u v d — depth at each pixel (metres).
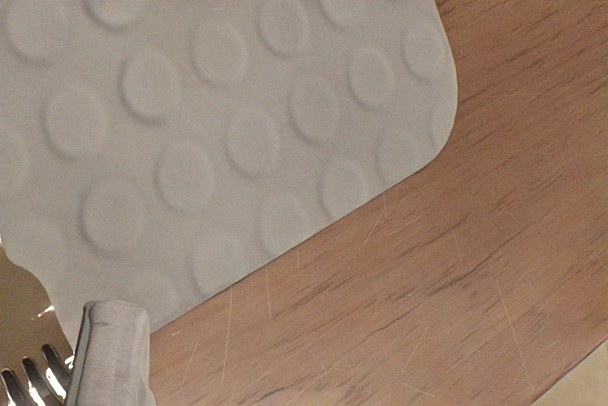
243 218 0.375
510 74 0.439
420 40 0.414
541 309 0.443
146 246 0.358
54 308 0.344
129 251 0.356
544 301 0.444
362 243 0.401
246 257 0.375
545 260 0.445
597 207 0.461
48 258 0.343
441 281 0.418
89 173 0.350
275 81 0.383
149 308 0.358
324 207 0.391
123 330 0.260
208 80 0.371
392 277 0.407
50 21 0.346
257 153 0.379
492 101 0.434
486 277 0.429
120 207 0.355
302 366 0.387
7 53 0.340
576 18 0.460
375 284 0.403
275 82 0.383
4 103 0.339
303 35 0.389
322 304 0.392
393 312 0.406
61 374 0.344
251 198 0.377
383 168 0.403
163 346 0.363
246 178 0.376
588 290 0.457
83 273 0.348
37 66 0.344
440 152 0.420
